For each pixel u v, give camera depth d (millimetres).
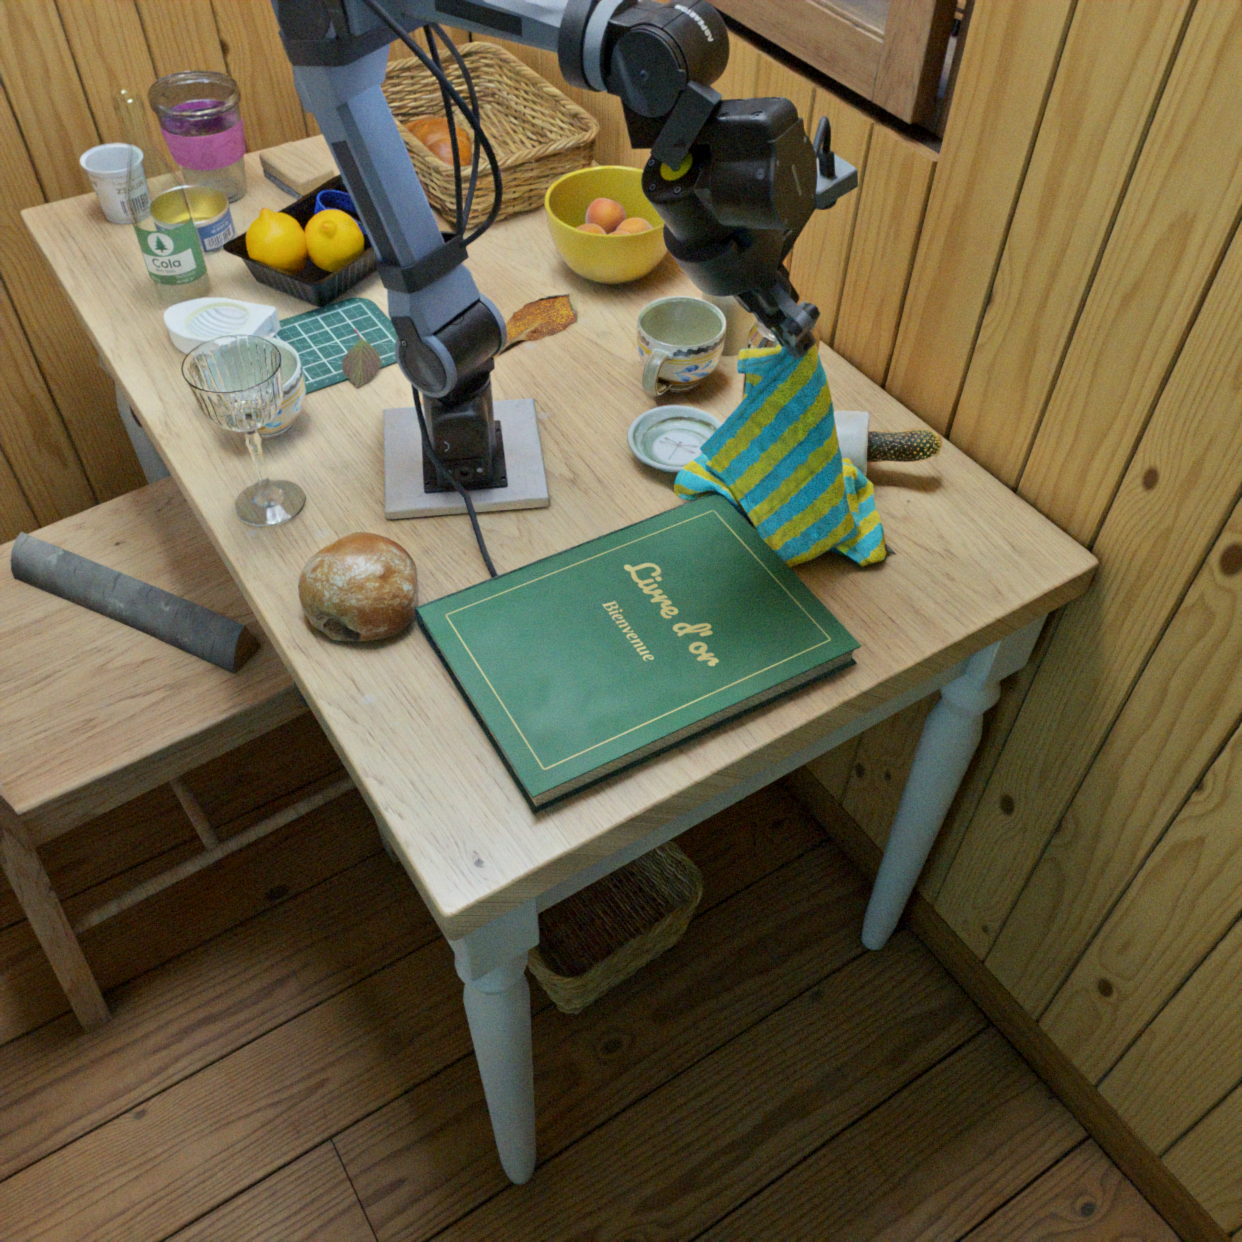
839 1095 1500
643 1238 1388
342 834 1739
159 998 1572
